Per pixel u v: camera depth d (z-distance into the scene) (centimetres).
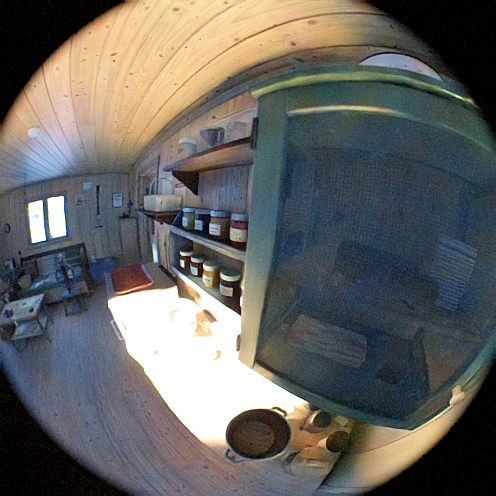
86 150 84.3
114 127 67.2
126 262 207.5
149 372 48.2
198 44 20.0
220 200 71.9
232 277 59.6
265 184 18.0
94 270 204.2
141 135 96.0
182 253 81.0
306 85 11.0
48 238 132.8
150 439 38.3
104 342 115.2
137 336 61.8
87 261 210.5
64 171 109.8
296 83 11.5
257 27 13.2
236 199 65.2
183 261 81.8
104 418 34.5
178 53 22.7
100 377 72.0
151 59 21.4
